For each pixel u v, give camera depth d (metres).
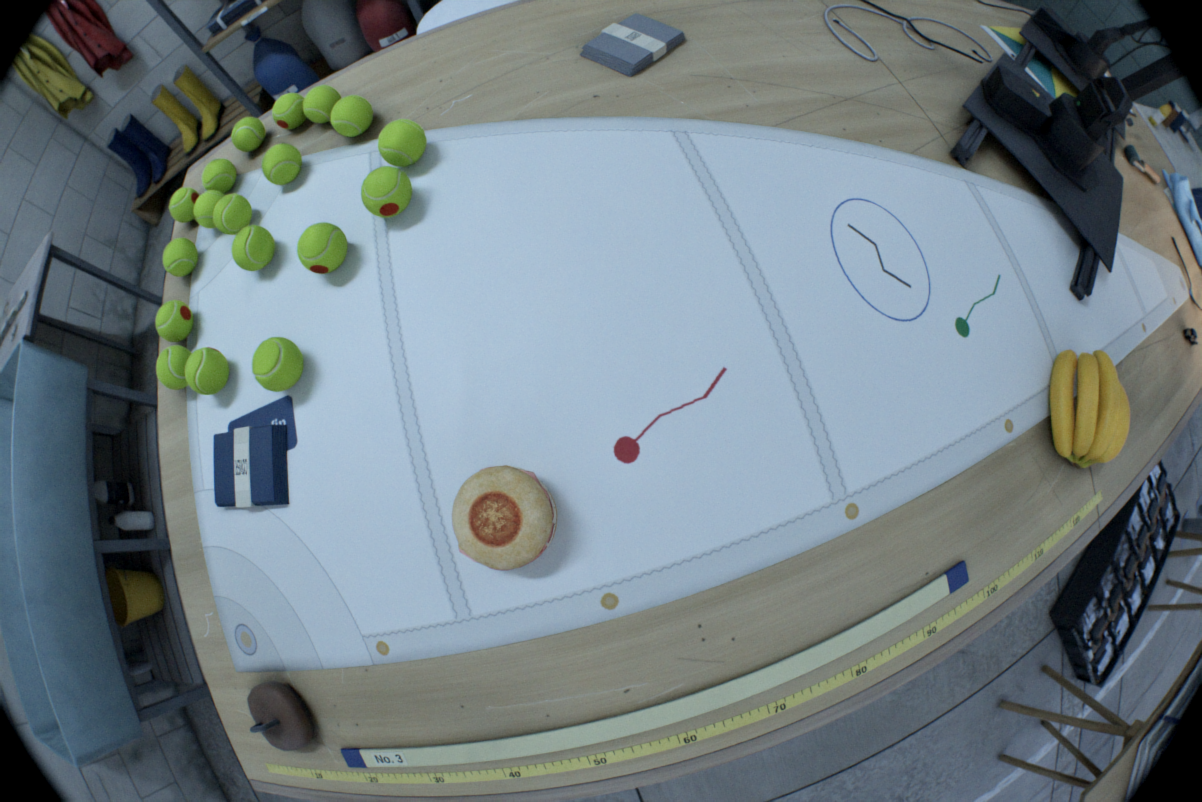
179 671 0.993
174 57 1.102
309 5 1.163
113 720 0.528
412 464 0.446
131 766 0.680
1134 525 0.842
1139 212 0.431
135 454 1.180
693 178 0.488
